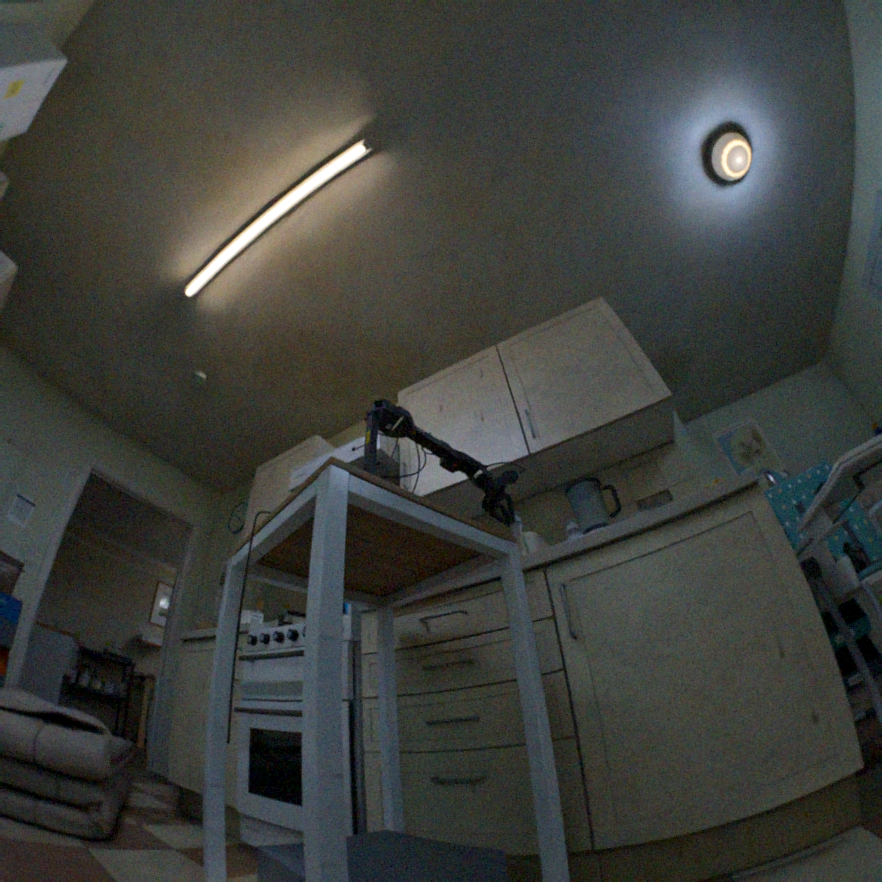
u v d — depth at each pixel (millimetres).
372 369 2394
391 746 801
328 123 1288
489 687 853
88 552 3574
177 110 1095
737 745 502
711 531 772
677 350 2391
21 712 681
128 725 3015
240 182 1428
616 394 1413
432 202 1625
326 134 1325
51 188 1152
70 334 1839
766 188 1431
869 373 1862
